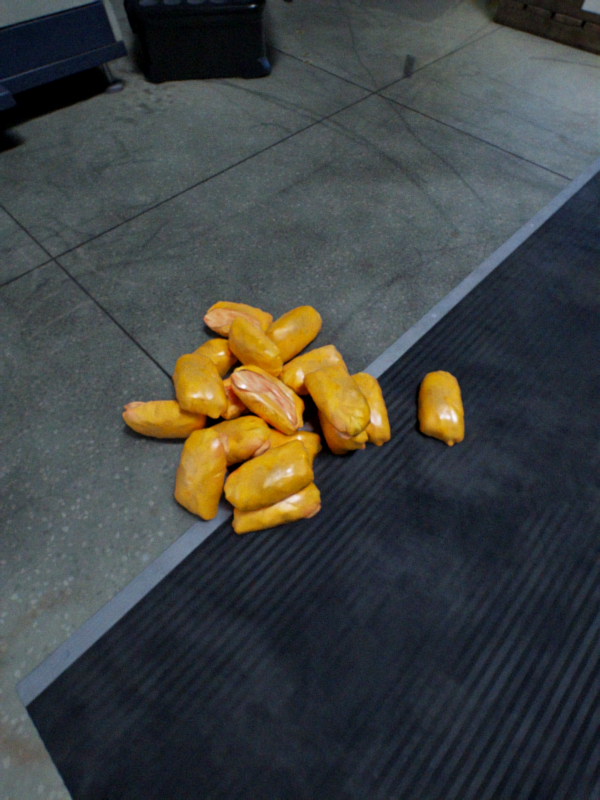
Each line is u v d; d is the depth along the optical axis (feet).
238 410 1.689
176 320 2.085
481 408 1.823
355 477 1.651
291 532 1.536
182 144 2.953
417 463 1.686
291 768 1.190
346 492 1.620
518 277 2.259
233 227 2.472
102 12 2.917
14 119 3.116
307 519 1.564
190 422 1.610
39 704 1.261
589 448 1.729
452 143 2.992
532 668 1.322
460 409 1.705
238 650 1.340
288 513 1.484
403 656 1.337
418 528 1.548
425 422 1.697
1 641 1.353
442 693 1.287
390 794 1.164
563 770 1.194
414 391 1.867
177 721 1.243
